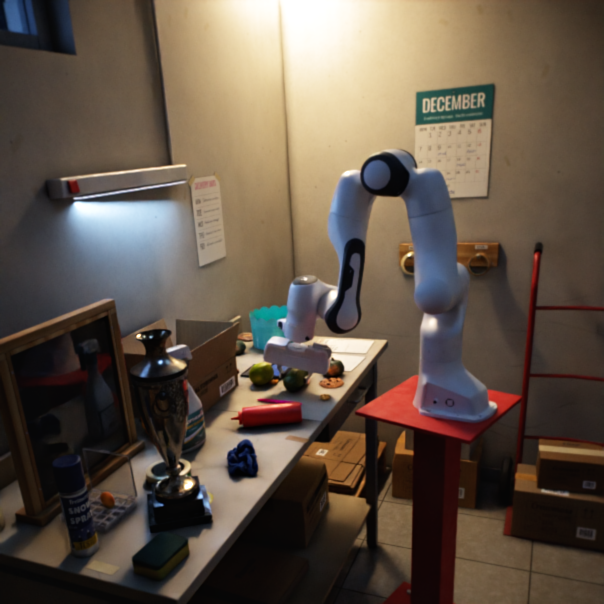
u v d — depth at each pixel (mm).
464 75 2442
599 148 2348
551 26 2271
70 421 1395
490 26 2348
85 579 1128
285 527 2266
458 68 2442
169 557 1105
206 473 1448
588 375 2661
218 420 1728
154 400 1137
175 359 1182
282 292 2934
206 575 1132
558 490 2489
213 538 1202
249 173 2509
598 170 2375
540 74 2339
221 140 2279
